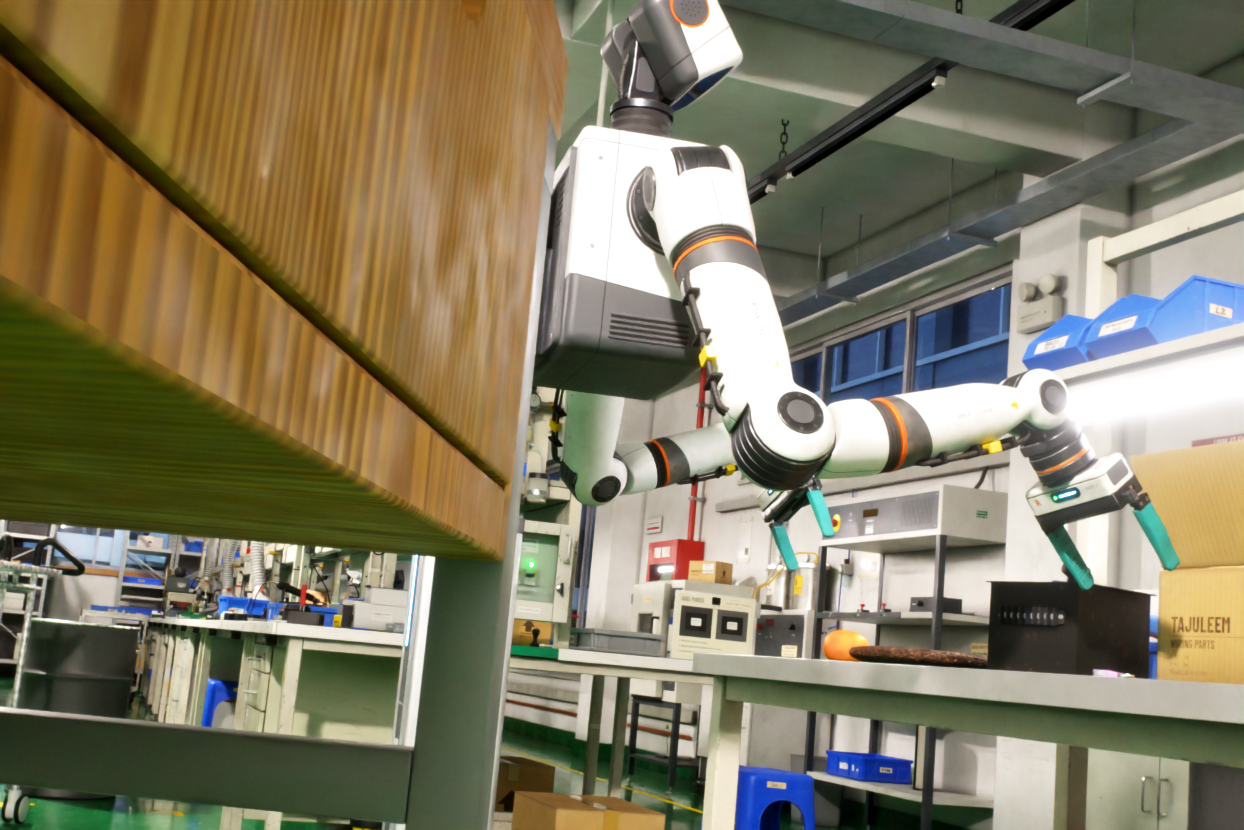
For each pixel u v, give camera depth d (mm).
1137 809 5308
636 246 1681
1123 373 2270
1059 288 6526
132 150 163
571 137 7660
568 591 4360
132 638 6484
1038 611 1735
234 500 329
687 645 4690
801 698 2073
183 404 193
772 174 6692
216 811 6247
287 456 239
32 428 233
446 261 329
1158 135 5691
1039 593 1743
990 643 1786
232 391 201
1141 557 6169
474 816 455
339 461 258
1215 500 1577
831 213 8514
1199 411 5958
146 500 350
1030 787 6228
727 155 1602
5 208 136
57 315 148
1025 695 1517
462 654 464
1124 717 1425
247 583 14432
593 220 1673
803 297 8548
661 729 10997
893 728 7861
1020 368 6727
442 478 351
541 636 5409
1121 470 1543
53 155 145
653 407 12141
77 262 151
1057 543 1629
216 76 182
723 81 6000
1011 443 1535
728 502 10265
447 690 462
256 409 211
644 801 8504
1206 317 2243
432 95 302
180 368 182
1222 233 5974
